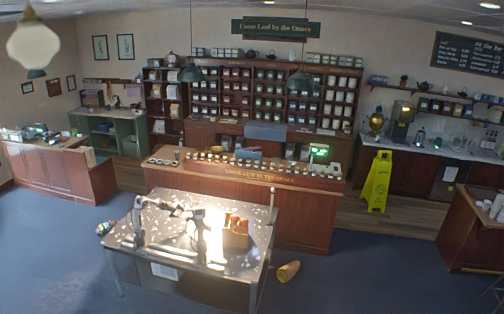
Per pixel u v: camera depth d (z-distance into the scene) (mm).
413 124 4605
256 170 3098
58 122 5456
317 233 3277
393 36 4124
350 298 2801
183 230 2587
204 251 2150
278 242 3454
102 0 2809
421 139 4271
